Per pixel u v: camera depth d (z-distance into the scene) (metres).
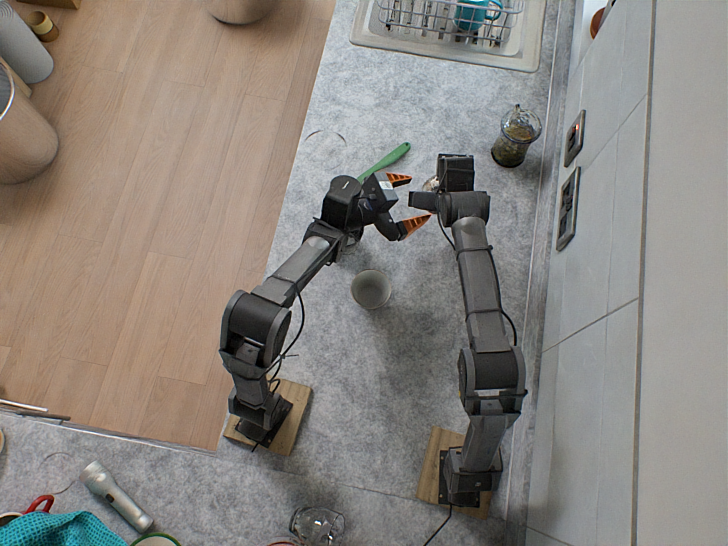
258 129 2.408
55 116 2.426
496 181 1.312
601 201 0.909
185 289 2.175
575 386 0.870
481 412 0.799
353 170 1.321
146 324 2.130
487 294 0.813
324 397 1.151
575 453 0.821
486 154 1.335
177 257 2.218
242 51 2.539
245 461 1.110
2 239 2.241
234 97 2.460
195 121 2.420
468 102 1.382
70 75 2.494
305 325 1.200
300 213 1.285
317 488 1.094
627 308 0.736
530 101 1.383
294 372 1.167
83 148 2.376
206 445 1.989
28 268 2.202
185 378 2.065
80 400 2.039
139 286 2.179
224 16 2.531
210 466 1.107
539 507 0.935
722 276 0.552
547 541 0.871
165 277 2.191
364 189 1.051
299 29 2.579
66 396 2.044
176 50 2.540
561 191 1.128
